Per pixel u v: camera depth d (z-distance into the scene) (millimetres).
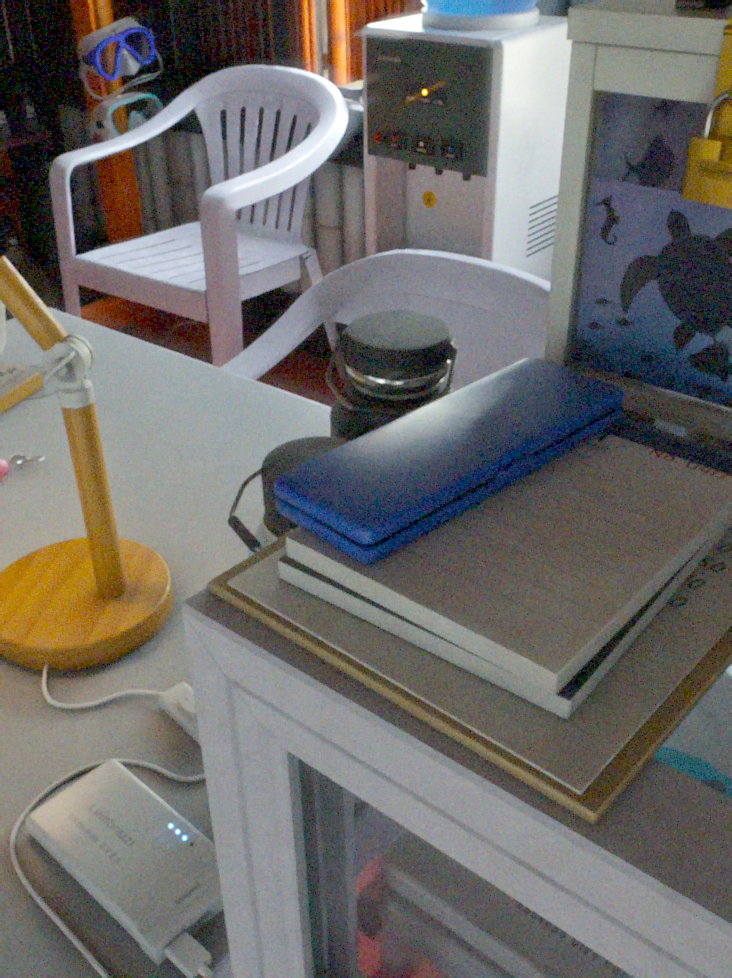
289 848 397
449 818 314
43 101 3273
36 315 710
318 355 2985
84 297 3038
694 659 330
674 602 354
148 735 740
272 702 352
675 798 289
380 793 333
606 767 293
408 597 331
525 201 1980
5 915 617
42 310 713
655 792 291
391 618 338
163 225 3210
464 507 369
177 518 980
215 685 373
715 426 460
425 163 1950
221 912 616
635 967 289
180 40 2838
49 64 3129
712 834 278
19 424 1146
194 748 728
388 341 621
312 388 2815
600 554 349
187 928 597
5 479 1045
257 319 3093
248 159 2648
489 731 304
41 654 789
